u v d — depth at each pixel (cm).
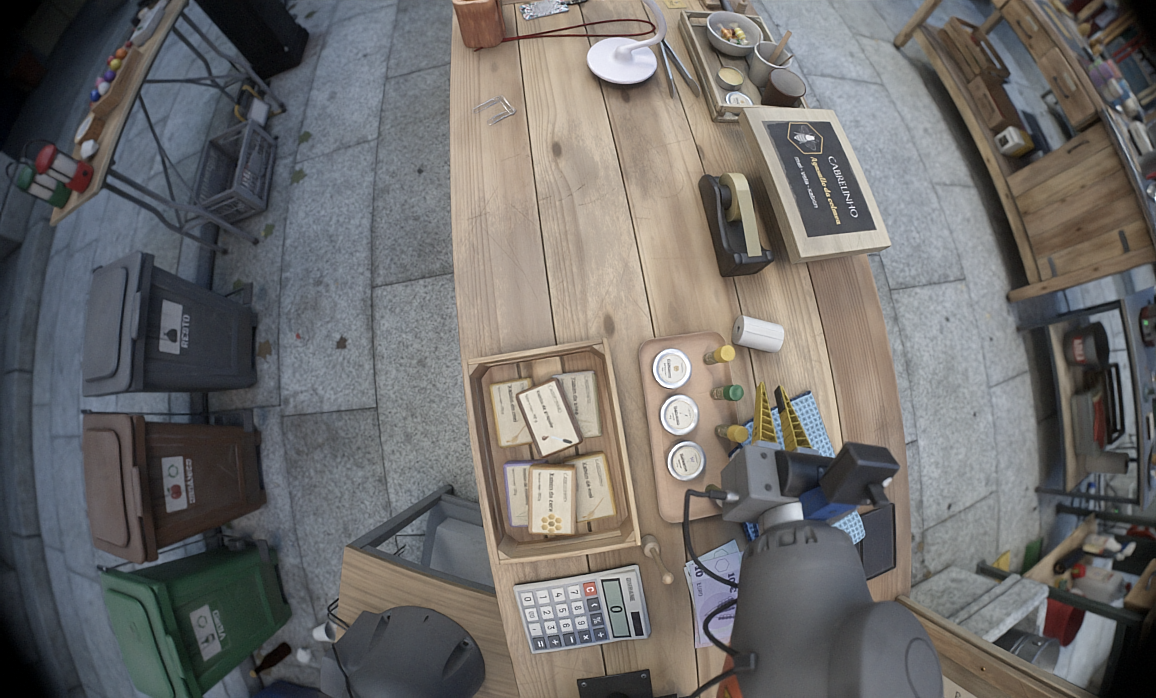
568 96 54.9
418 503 94.5
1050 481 113.8
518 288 49.3
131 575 59.3
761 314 48.6
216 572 82.2
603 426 45.7
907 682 11.4
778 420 45.4
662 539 43.7
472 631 57.0
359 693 37.1
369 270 134.0
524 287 49.3
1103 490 109.2
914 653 12.7
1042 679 14.4
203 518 83.9
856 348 47.7
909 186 141.2
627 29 57.9
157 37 67.0
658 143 53.2
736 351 47.8
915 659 12.4
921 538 113.6
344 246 136.0
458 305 49.0
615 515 41.4
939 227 137.6
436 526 104.1
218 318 107.2
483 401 45.8
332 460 121.8
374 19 161.2
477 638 56.7
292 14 165.7
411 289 132.6
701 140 53.4
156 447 72.4
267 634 92.2
